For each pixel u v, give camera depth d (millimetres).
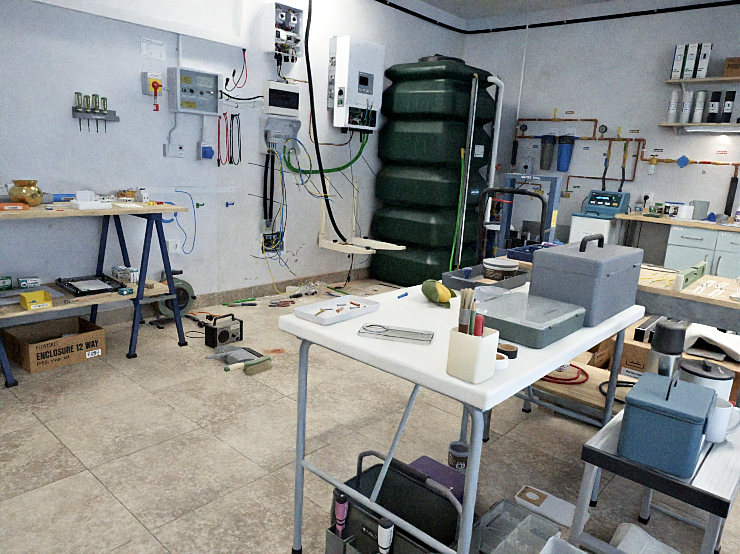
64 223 3110
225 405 2448
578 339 1364
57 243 3103
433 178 4501
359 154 4575
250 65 3811
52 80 2927
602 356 2497
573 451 2238
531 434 2357
